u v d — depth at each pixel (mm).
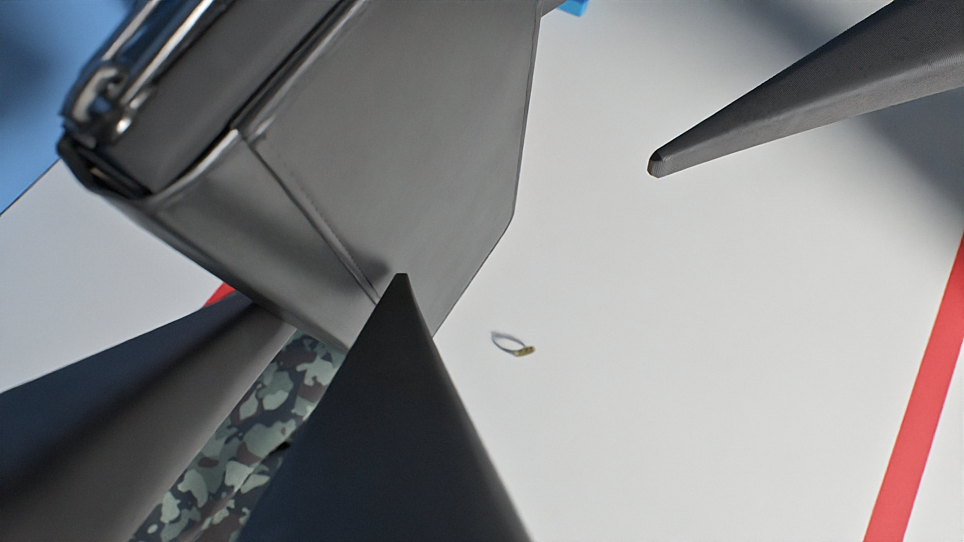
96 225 542
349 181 97
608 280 538
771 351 517
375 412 73
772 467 479
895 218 573
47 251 531
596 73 630
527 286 533
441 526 52
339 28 72
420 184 129
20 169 538
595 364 507
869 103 145
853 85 138
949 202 582
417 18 87
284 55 70
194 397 96
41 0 477
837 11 676
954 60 134
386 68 87
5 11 458
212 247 78
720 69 637
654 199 572
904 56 136
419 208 137
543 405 492
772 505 468
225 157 67
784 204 575
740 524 462
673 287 537
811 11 675
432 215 150
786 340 521
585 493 467
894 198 582
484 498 56
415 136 111
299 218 90
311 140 80
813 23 668
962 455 488
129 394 81
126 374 85
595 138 597
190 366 96
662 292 535
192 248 77
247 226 79
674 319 525
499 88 141
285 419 467
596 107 612
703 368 509
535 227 556
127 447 79
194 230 72
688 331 521
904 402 503
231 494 439
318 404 77
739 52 648
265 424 462
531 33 140
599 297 531
